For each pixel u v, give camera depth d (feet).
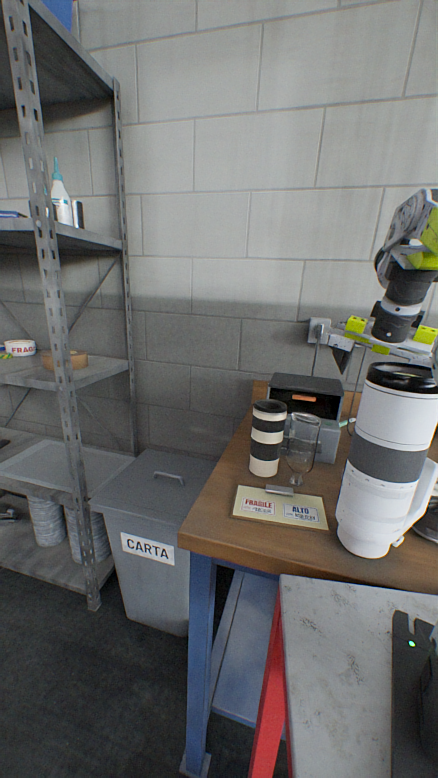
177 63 3.131
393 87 2.748
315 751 0.901
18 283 4.521
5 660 3.696
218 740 3.125
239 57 2.978
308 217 3.246
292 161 3.128
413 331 3.317
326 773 0.860
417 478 1.472
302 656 1.136
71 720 3.215
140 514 3.264
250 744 3.109
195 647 2.265
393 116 2.809
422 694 0.986
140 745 3.064
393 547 1.799
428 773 0.846
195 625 2.183
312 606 1.322
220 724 3.242
